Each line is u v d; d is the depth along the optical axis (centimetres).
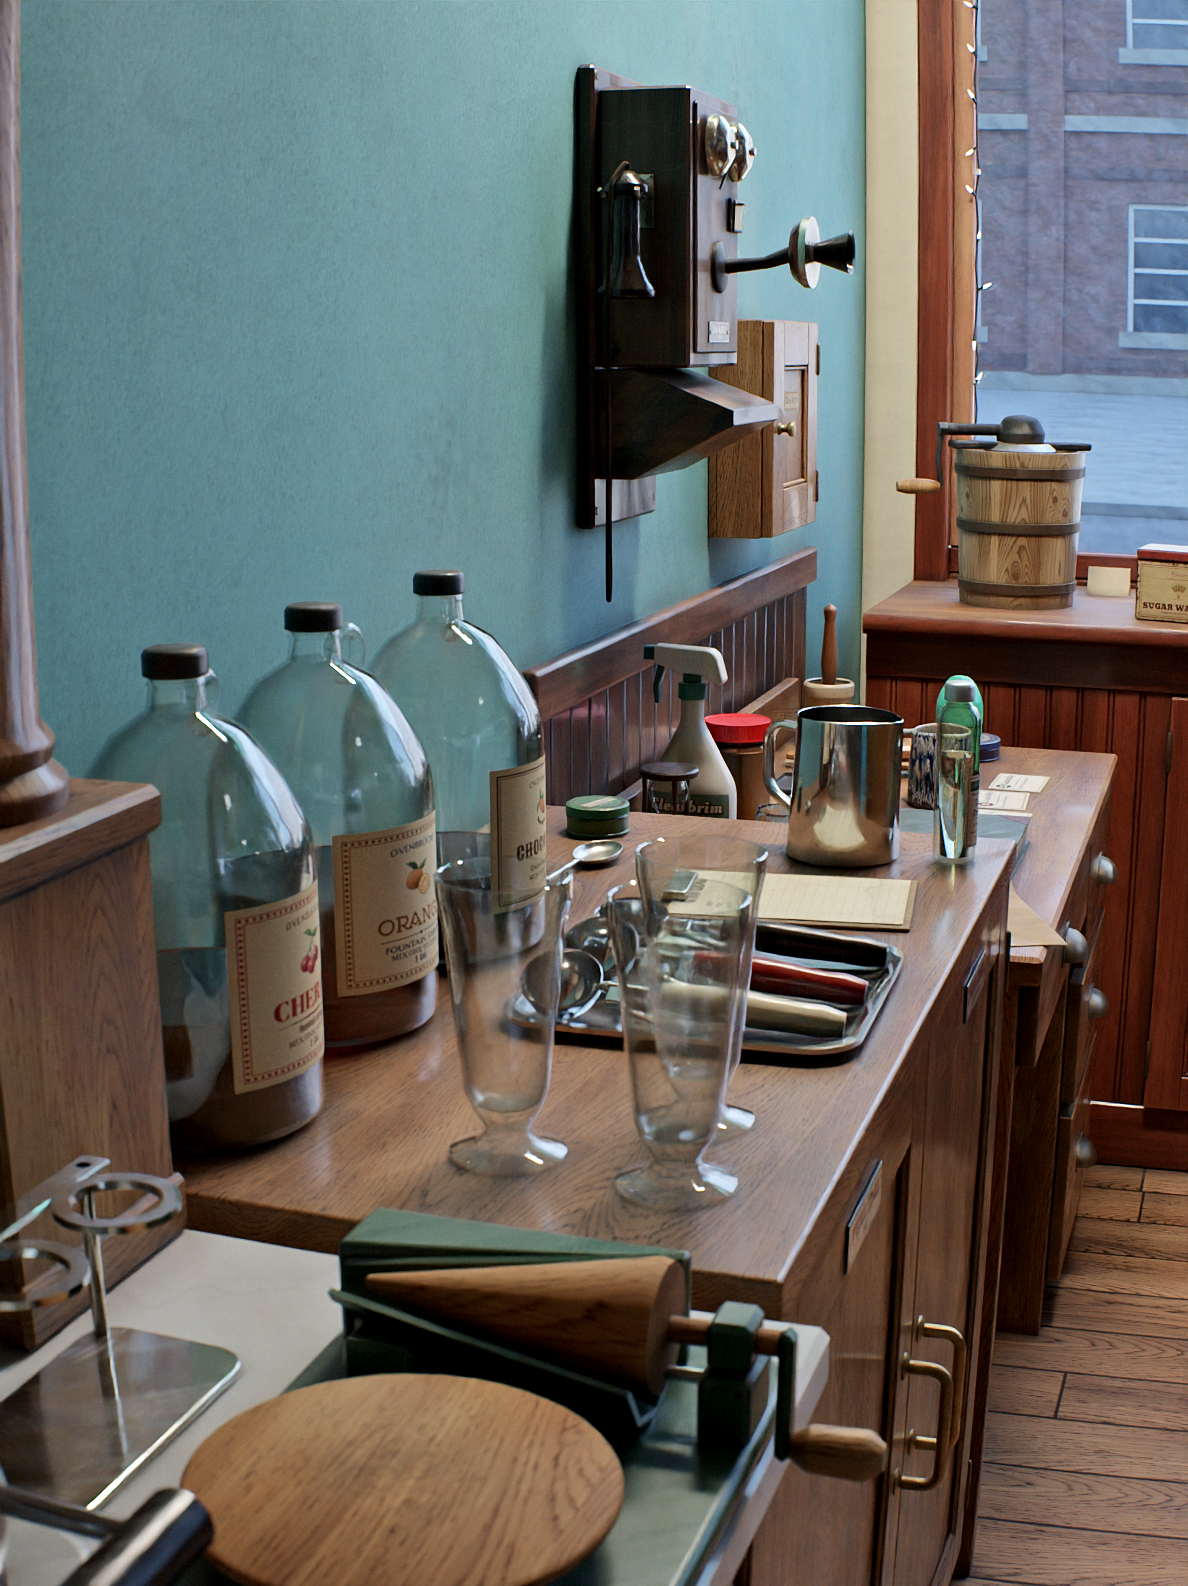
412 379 178.2
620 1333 83.6
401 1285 89.0
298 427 157.8
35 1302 79.9
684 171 212.5
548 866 186.7
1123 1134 342.5
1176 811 326.3
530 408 207.2
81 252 125.6
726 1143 122.4
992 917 185.5
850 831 185.1
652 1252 90.9
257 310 149.5
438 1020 144.6
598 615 233.4
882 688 339.5
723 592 277.9
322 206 158.1
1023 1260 281.5
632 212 208.9
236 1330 98.0
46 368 123.3
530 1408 81.5
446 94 179.6
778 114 299.8
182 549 142.1
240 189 144.9
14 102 90.3
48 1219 96.3
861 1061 136.3
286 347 154.6
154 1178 92.5
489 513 198.5
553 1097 130.0
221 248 143.2
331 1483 75.3
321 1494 74.5
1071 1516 235.8
